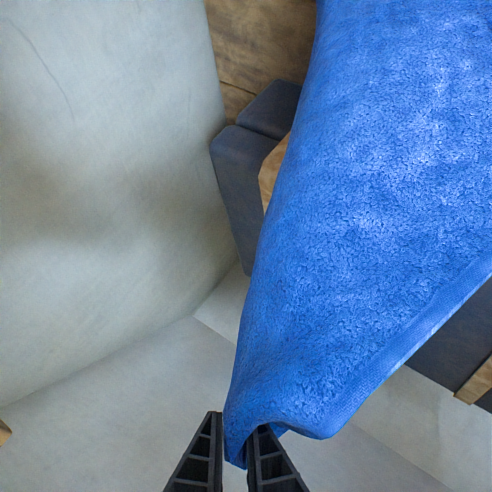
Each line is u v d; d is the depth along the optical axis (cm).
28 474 51.2
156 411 65.9
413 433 75.9
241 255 66.8
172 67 55.1
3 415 57.1
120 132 53.0
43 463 53.0
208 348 84.1
